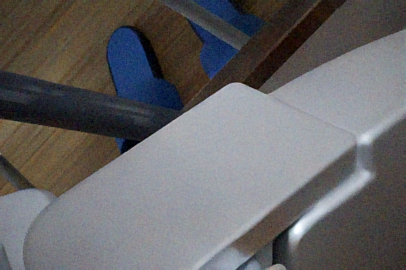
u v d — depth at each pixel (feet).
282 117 0.257
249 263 0.229
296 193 0.233
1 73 1.509
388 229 0.264
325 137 0.248
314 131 0.250
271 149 0.246
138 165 0.247
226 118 0.259
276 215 0.230
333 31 3.119
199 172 0.242
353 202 0.248
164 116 1.916
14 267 0.237
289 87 0.281
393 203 0.262
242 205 0.230
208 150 0.249
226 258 0.221
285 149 0.245
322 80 0.279
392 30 3.283
